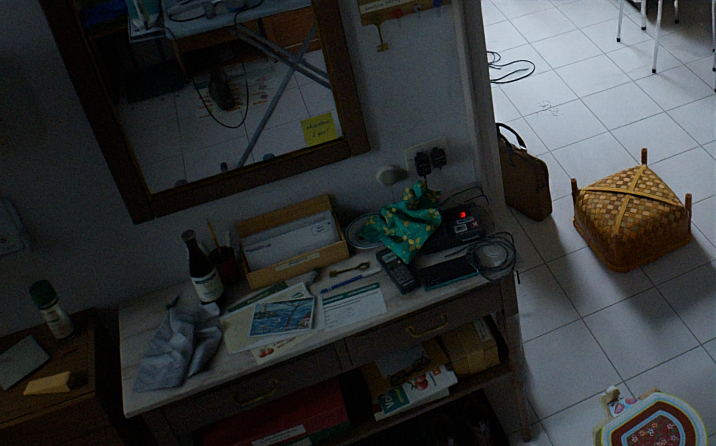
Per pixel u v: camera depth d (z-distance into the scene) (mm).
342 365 1965
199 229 1994
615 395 2339
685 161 3614
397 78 2067
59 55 1654
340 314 1931
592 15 4760
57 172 1760
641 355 2748
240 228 2026
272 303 1954
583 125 3865
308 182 2082
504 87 4159
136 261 1950
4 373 1754
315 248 2049
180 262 2010
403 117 2128
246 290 2002
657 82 4149
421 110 2144
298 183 2069
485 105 2219
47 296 1774
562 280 3049
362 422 2158
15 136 1681
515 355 2252
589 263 3118
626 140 3756
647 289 2998
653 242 3056
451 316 2055
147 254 1956
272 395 1902
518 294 2997
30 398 1706
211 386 1777
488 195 2372
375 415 2150
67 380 1718
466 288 2007
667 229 3076
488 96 2210
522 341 2743
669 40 4493
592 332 2838
